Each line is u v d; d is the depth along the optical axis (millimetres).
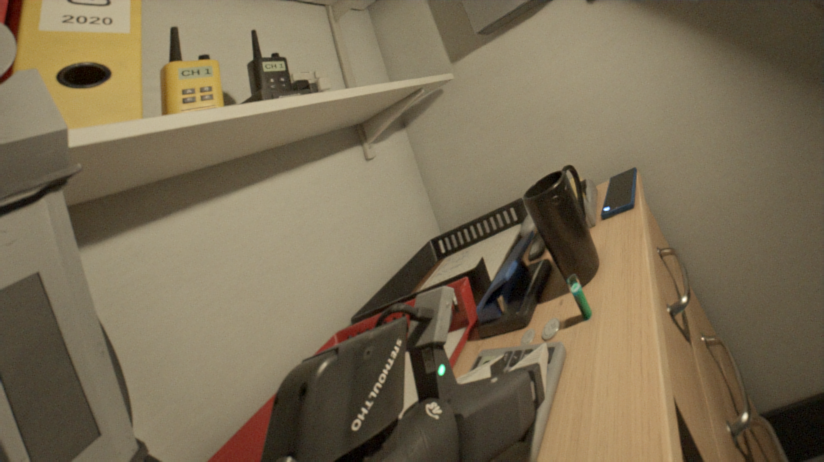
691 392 314
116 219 371
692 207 680
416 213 796
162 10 530
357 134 768
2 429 80
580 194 494
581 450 214
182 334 370
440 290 234
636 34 793
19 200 101
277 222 524
